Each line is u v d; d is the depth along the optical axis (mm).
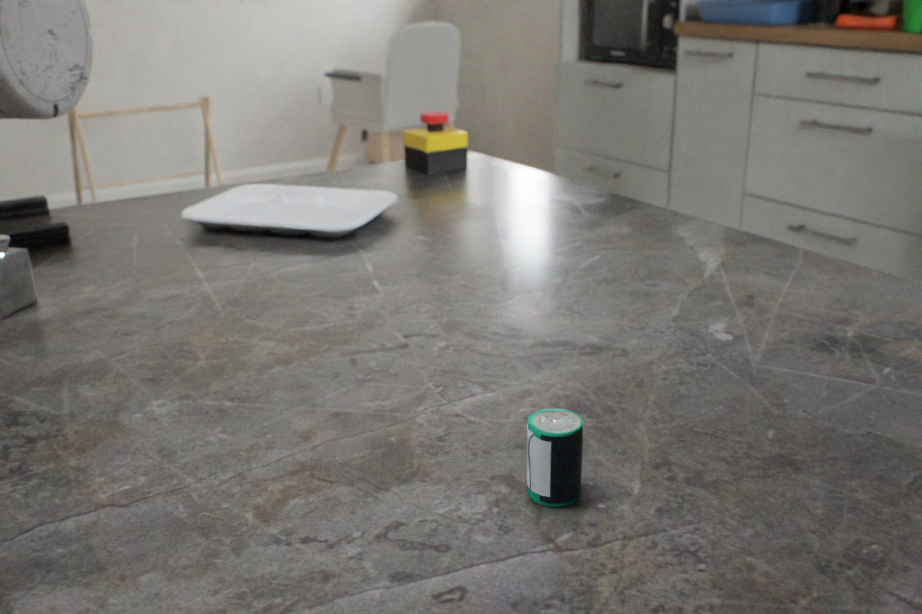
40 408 617
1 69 774
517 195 1158
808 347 690
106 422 596
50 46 835
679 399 613
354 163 4931
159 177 4151
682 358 675
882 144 2264
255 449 559
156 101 4286
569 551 457
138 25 4145
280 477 528
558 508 493
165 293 831
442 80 3302
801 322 738
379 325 748
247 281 859
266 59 4514
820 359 669
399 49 3113
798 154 2477
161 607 422
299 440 569
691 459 539
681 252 920
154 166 4369
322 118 4769
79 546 468
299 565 450
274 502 503
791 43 2428
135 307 798
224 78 4428
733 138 2654
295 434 576
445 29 3219
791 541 461
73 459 552
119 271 894
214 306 797
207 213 1062
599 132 3140
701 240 958
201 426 588
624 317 755
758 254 910
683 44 2739
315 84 4692
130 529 481
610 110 3070
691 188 2834
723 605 417
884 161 2269
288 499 506
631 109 2984
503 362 674
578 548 459
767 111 2533
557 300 796
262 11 4434
